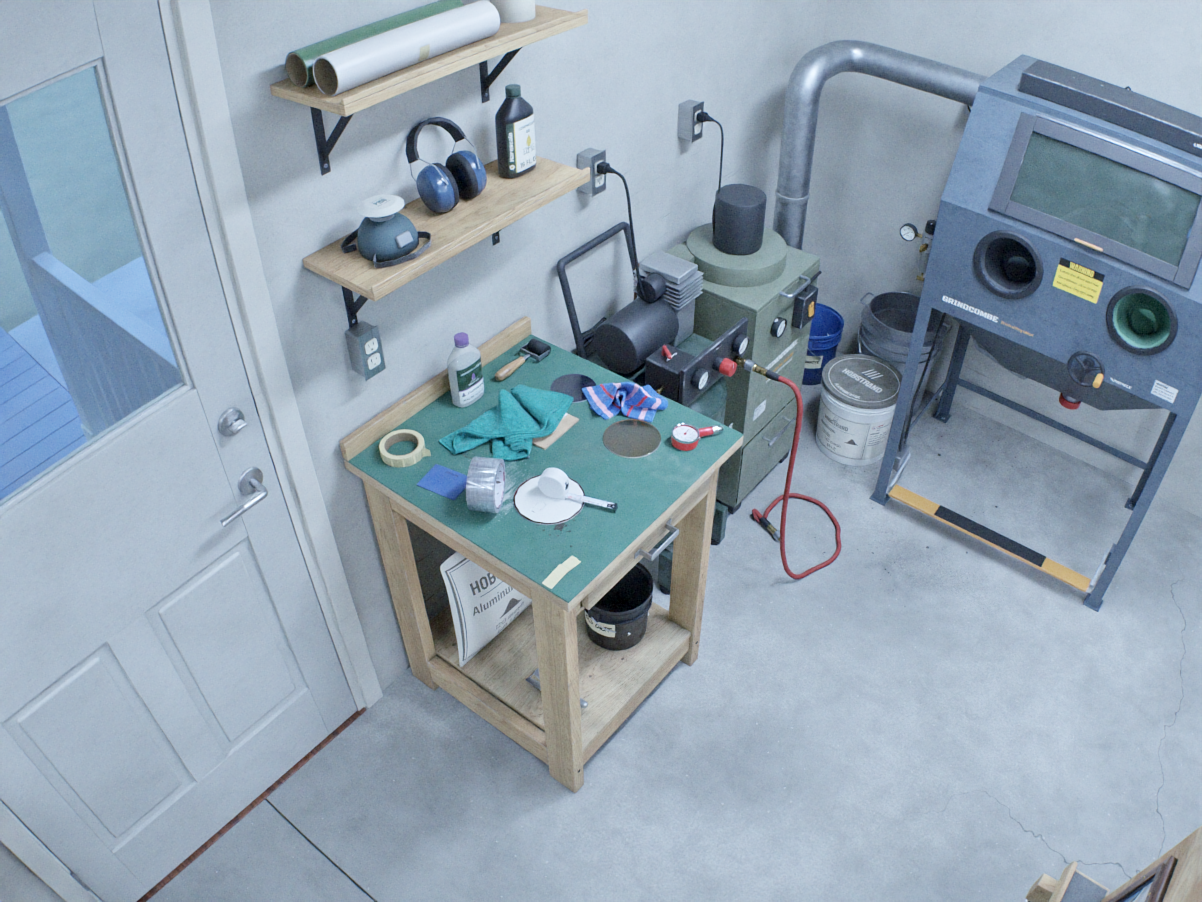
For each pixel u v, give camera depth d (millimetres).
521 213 1913
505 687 2463
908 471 3320
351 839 2278
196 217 1537
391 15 1678
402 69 1560
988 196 2387
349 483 2166
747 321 2505
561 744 2266
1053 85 2260
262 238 1677
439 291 2142
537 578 1833
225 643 2035
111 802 1900
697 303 2743
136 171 1399
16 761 1626
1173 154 2095
